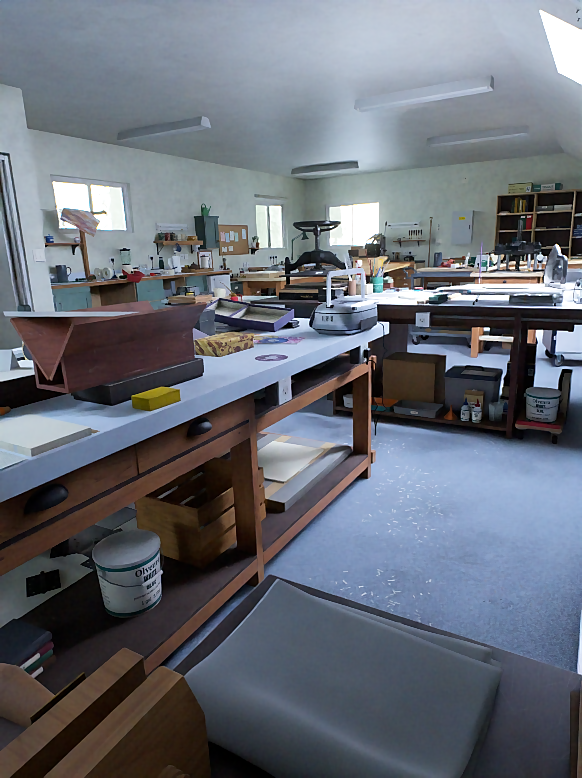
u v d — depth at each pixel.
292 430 3.571
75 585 1.743
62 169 6.166
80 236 6.428
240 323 2.502
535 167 8.884
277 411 1.902
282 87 4.603
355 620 0.615
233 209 9.026
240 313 2.613
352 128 6.306
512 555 2.069
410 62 4.081
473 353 5.605
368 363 2.624
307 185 11.001
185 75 4.202
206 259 7.915
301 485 2.326
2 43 3.452
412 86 4.705
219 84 4.460
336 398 3.857
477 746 0.466
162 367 1.505
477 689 0.514
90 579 1.773
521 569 1.979
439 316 3.328
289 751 0.439
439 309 3.279
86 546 1.970
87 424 1.205
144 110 5.193
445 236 9.875
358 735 0.466
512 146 7.885
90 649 1.458
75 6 2.974
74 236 6.395
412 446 3.216
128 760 0.378
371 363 2.657
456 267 6.496
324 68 4.150
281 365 1.776
